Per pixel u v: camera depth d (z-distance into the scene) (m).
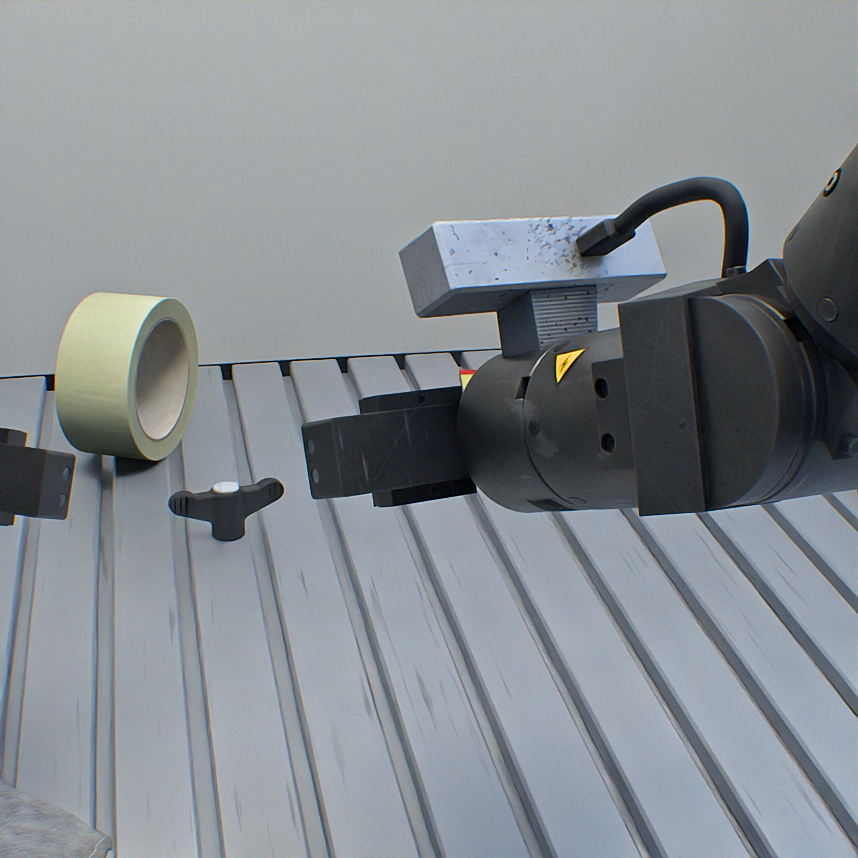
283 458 0.984
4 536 0.875
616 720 0.699
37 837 0.582
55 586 0.818
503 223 0.499
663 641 0.767
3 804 0.596
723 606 0.800
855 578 0.829
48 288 1.106
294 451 0.995
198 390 1.100
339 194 1.117
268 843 0.612
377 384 1.112
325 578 0.830
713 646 0.761
